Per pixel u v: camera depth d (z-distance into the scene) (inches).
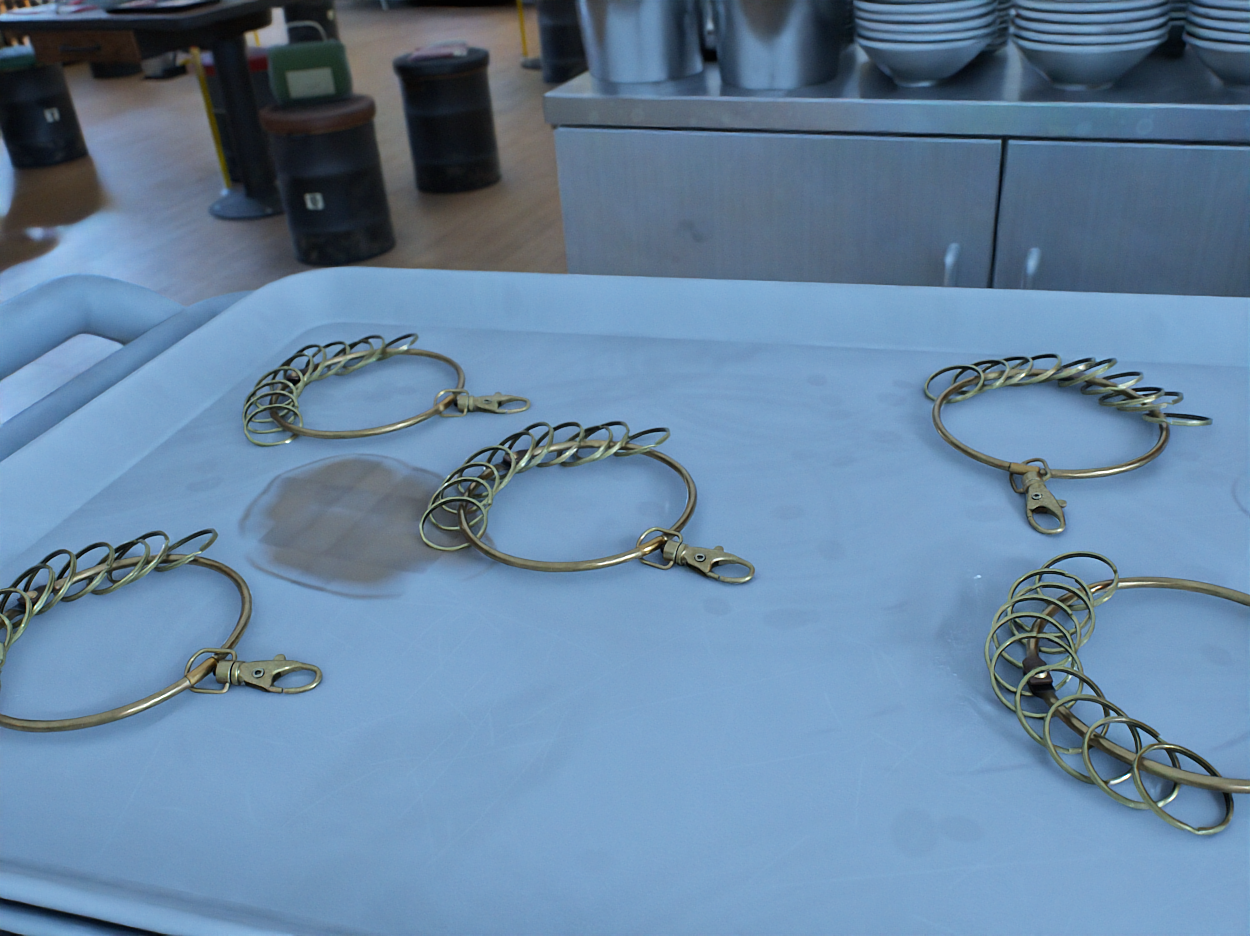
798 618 15.65
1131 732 13.07
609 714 14.24
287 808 13.22
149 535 18.19
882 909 11.46
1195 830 11.93
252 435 21.67
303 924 11.73
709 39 64.02
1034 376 21.22
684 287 24.47
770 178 56.04
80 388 24.66
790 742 13.59
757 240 57.92
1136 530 16.93
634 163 58.37
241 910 11.95
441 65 147.36
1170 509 17.35
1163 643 14.68
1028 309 22.55
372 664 15.42
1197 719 13.46
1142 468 18.44
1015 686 14.17
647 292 24.68
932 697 14.10
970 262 54.38
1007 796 12.64
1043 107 49.64
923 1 50.43
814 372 22.38
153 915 10.79
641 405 21.65
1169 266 51.08
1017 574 16.19
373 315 26.36
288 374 24.05
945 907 11.43
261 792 13.48
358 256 133.35
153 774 13.86
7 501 18.87
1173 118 47.95
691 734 13.83
